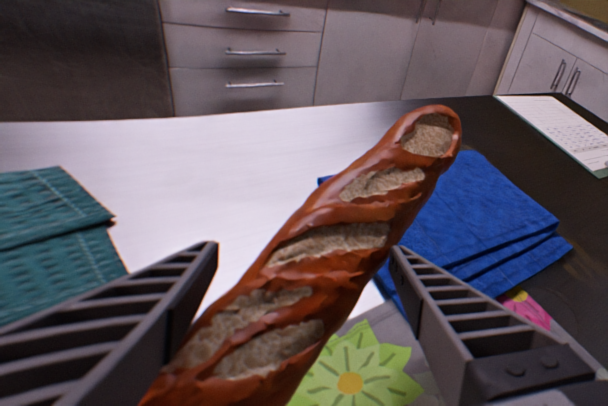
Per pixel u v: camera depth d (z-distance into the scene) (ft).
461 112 1.739
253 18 3.760
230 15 3.580
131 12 2.978
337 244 0.438
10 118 2.940
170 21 3.261
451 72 6.570
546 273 1.052
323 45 4.568
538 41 6.668
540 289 0.991
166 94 3.453
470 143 1.524
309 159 1.077
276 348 0.337
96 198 0.715
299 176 1.002
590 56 6.084
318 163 1.079
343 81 5.103
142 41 3.117
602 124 2.342
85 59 2.969
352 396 0.595
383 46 5.256
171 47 3.372
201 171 0.871
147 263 0.643
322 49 4.590
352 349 0.666
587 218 1.370
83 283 0.585
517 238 1.058
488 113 1.840
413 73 5.964
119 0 2.903
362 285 0.439
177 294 0.271
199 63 3.615
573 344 0.866
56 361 0.201
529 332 0.331
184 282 0.287
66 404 0.177
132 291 0.275
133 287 0.275
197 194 0.810
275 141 1.082
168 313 0.255
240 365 0.312
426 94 6.445
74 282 0.583
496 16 6.534
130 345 0.212
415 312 0.369
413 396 0.636
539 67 6.752
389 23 5.101
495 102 1.995
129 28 3.022
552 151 1.740
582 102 6.327
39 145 0.779
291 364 0.341
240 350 0.317
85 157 0.786
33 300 0.554
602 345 0.897
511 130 1.770
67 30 2.837
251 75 4.090
